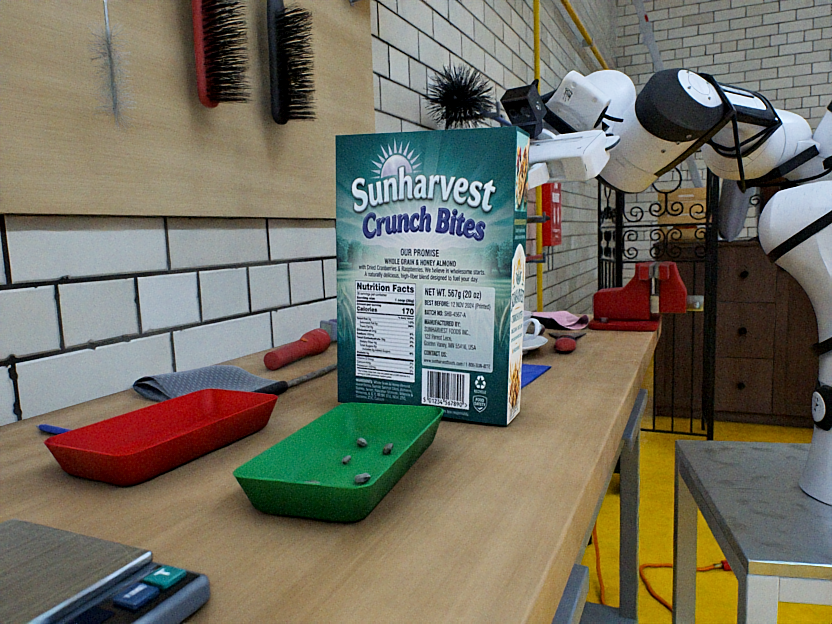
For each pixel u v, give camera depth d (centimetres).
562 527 42.3
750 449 95.0
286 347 99.4
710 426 297.1
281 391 81.4
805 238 74.7
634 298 123.9
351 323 70.0
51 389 78.5
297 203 122.3
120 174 85.0
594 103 77.4
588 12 430.9
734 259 335.4
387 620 32.8
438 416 57.4
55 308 78.8
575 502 46.1
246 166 108.4
